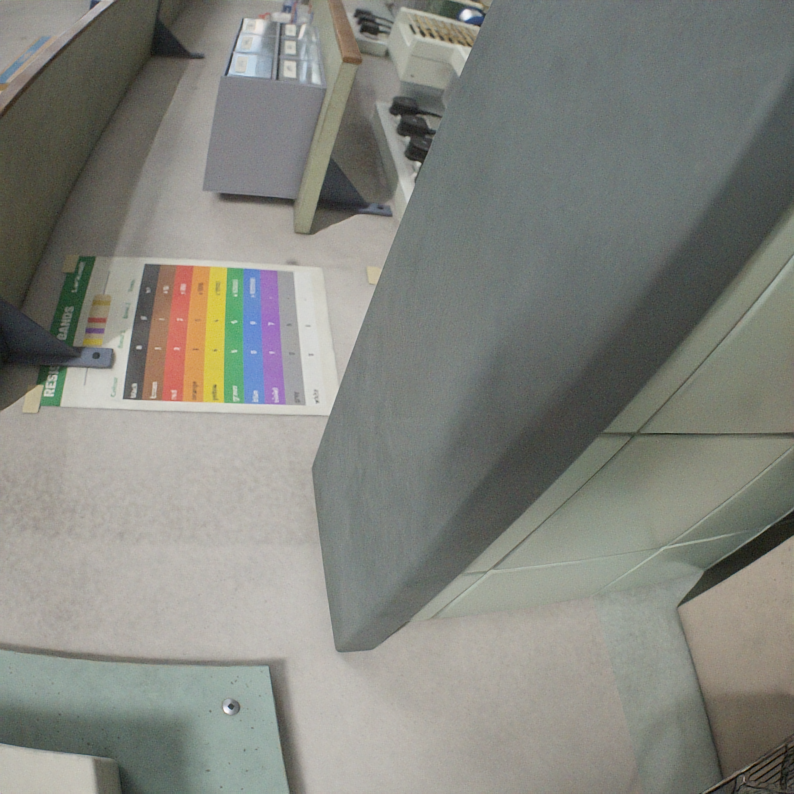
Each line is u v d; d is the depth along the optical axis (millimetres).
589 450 235
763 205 108
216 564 398
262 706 326
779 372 216
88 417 431
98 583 354
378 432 306
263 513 437
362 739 348
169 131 730
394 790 329
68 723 268
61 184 536
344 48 499
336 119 543
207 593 382
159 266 559
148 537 391
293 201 687
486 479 194
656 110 117
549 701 405
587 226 145
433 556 241
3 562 330
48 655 291
